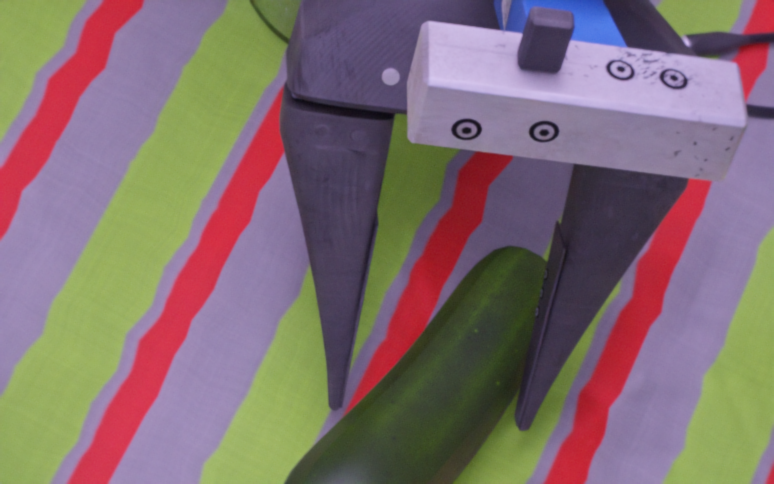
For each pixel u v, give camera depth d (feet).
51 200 2.579
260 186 2.644
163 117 2.653
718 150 1.864
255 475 2.501
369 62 2.192
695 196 2.758
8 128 2.603
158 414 2.504
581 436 2.600
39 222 2.565
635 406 2.633
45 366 2.498
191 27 2.708
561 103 1.821
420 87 1.818
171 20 2.706
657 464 2.613
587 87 1.833
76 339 2.518
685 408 2.649
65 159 2.603
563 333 2.417
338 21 2.181
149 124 2.645
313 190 2.295
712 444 2.638
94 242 2.570
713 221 2.755
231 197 2.630
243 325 2.569
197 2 2.724
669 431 2.633
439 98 1.818
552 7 1.963
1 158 2.586
